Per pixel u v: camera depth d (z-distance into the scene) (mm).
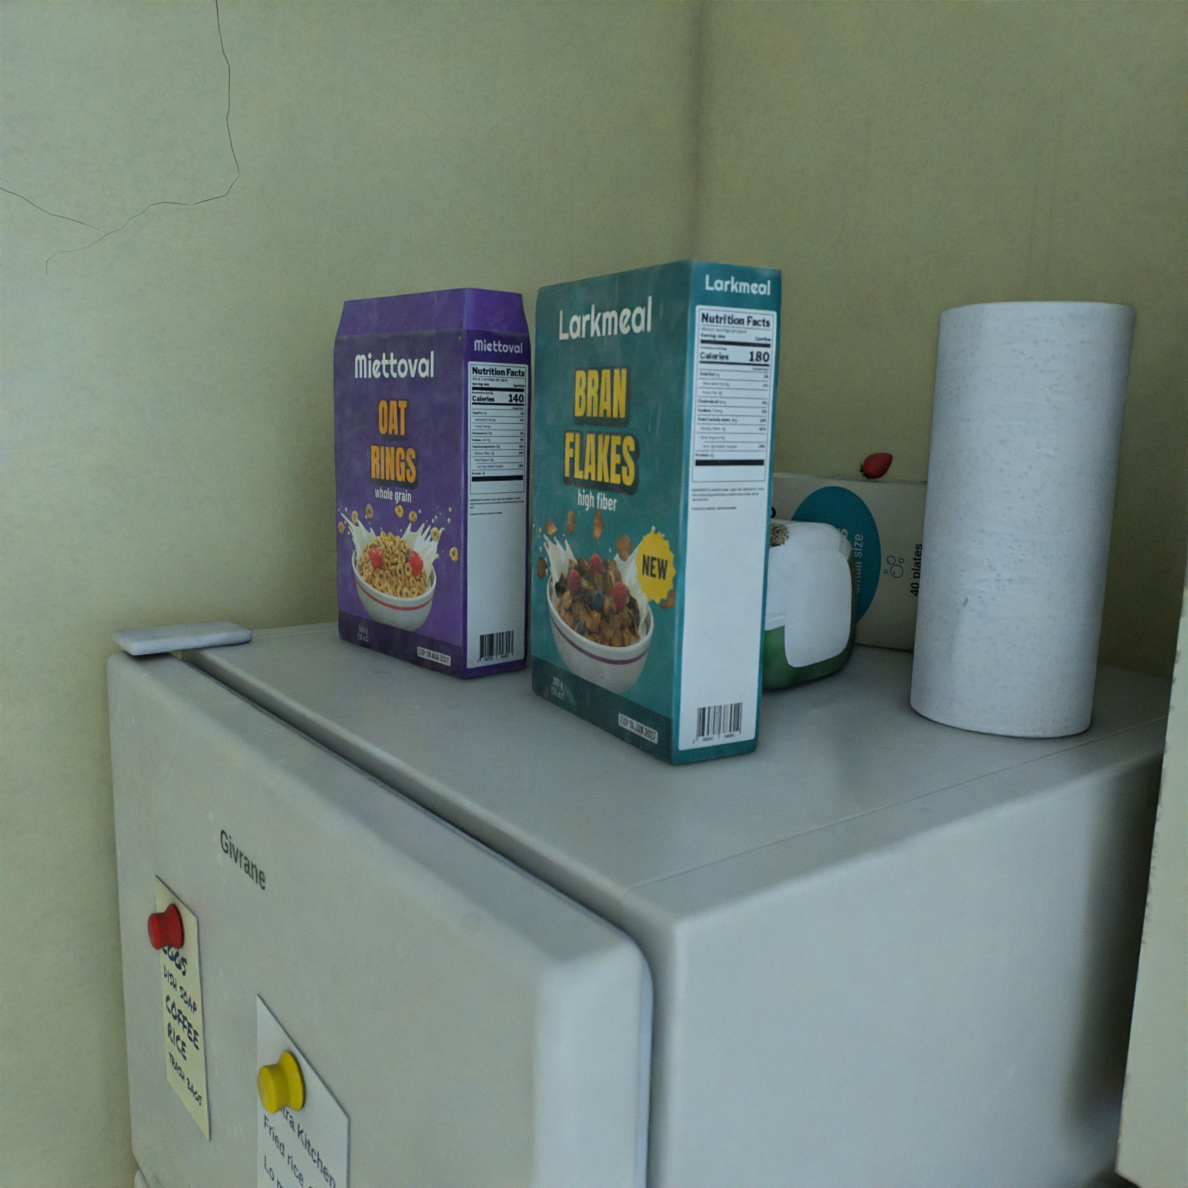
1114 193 941
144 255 975
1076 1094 692
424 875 497
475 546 820
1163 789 606
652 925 457
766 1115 499
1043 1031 652
